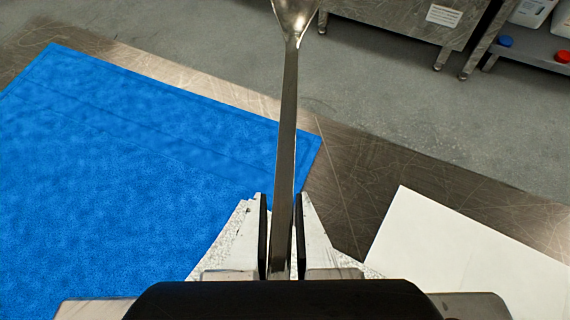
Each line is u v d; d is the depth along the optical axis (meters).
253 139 0.350
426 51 1.618
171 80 0.391
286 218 0.118
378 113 1.460
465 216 0.315
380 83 1.534
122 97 0.376
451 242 0.304
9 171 0.336
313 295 0.053
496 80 1.535
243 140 0.350
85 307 0.069
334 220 0.314
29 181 0.331
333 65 1.584
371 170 0.337
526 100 1.483
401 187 0.328
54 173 0.335
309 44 1.646
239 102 0.376
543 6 1.403
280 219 0.118
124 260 0.296
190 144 0.348
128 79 0.388
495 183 0.330
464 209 0.318
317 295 0.053
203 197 0.322
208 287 0.056
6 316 0.277
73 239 0.305
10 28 1.716
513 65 1.573
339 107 1.476
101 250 0.300
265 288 0.055
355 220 0.314
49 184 0.329
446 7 1.264
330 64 1.587
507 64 1.576
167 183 0.329
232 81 1.548
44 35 0.426
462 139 1.398
